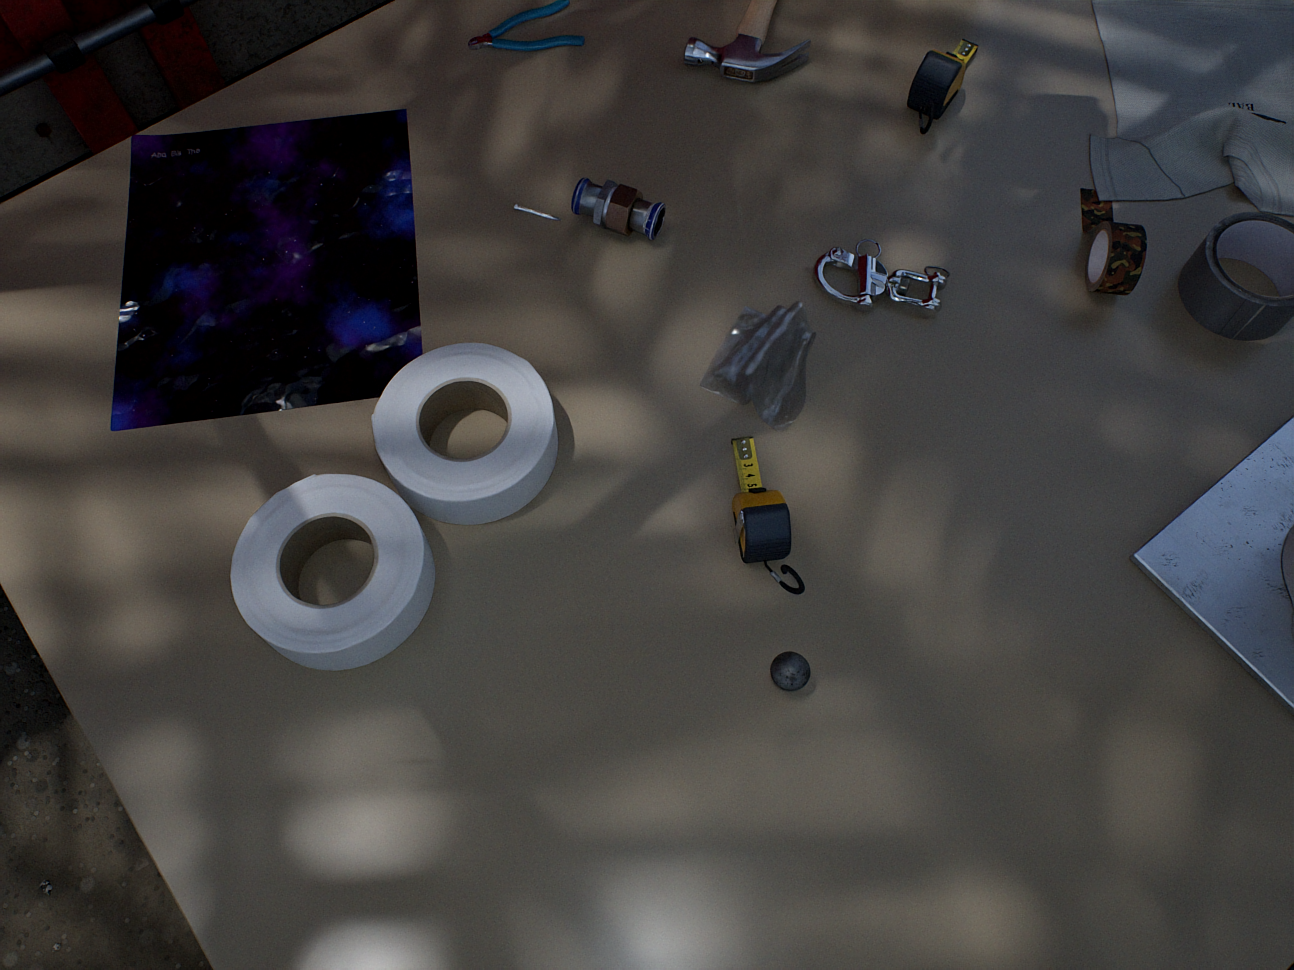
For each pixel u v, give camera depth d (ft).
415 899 2.617
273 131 3.675
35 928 5.053
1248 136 3.524
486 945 2.572
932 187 3.567
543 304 3.368
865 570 2.983
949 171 3.596
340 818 2.699
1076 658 2.873
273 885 2.631
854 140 3.655
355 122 3.692
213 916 2.601
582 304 3.368
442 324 3.337
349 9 4.994
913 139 3.656
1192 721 2.800
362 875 2.641
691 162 3.615
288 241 3.473
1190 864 2.648
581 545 3.017
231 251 3.457
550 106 3.724
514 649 2.887
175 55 4.432
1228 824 2.689
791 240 3.474
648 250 3.457
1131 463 3.124
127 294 3.385
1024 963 2.553
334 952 2.566
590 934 2.582
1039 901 2.612
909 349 3.294
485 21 3.902
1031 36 3.864
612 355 3.287
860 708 2.816
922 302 3.313
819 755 2.764
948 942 2.573
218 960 2.559
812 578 2.973
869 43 3.851
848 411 3.200
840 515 3.055
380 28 3.888
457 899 2.617
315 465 3.127
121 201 3.548
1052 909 2.604
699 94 3.747
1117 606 2.936
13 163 4.504
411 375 3.049
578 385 3.241
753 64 3.692
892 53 3.829
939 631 2.906
